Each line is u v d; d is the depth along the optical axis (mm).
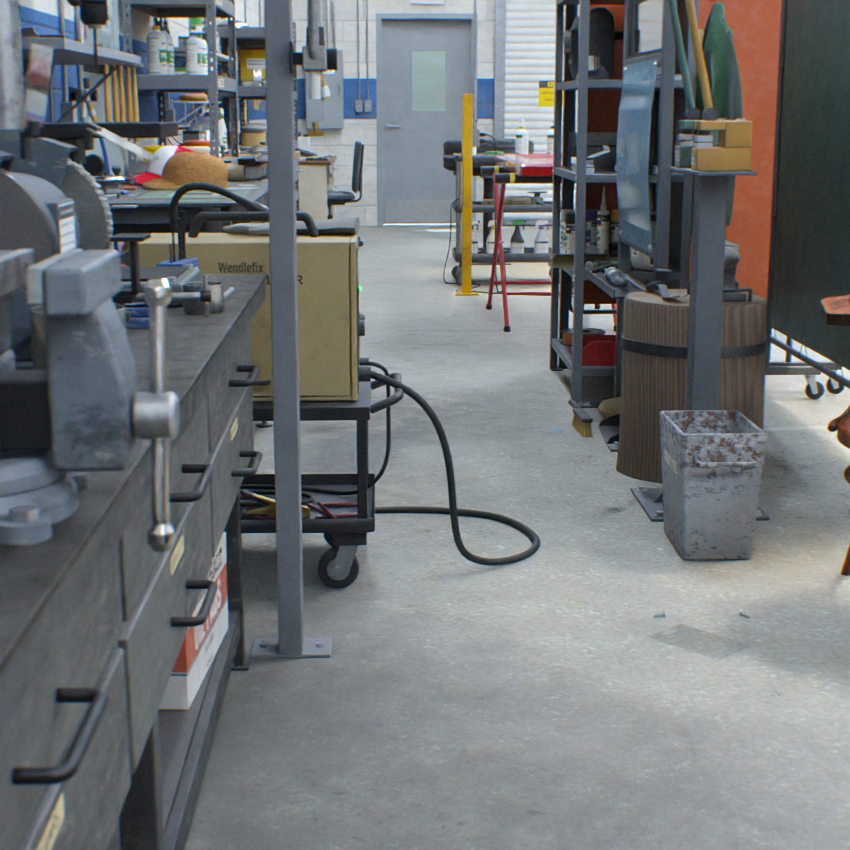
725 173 3826
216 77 6214
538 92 14277
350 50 14190
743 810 2370
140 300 2185
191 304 2283
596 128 6306
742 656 3044
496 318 8043
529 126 14344
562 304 6405
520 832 2299
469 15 14147
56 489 1130
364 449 3381
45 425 1115
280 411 2924
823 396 5833
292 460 2947
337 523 3398
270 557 3726
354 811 2369
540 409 5580
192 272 2522
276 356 2900
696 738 2645
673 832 2298
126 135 2316
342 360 3393
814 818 2341
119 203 3803
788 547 3807
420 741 2634
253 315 2586
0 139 2375
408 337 7366
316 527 3399
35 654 940
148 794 1822
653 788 2449
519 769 2521
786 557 3721
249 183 4861
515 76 14238
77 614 1193
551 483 4468
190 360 1859
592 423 5329
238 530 2919
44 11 4795
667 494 3850
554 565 3659
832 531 3952
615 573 3595
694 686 2885
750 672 2956
